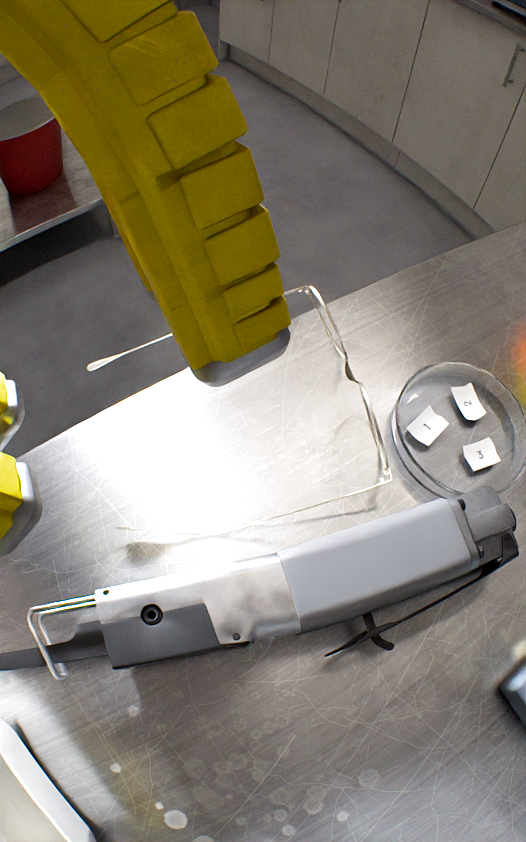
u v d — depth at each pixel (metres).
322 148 1.915
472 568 0.222
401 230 1.698
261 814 0.190
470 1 0.987
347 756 0.207
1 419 0.113
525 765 0.201
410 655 0.232
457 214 1.733
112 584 0.239
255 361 0.095
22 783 0.151
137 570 0.244
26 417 1.266
